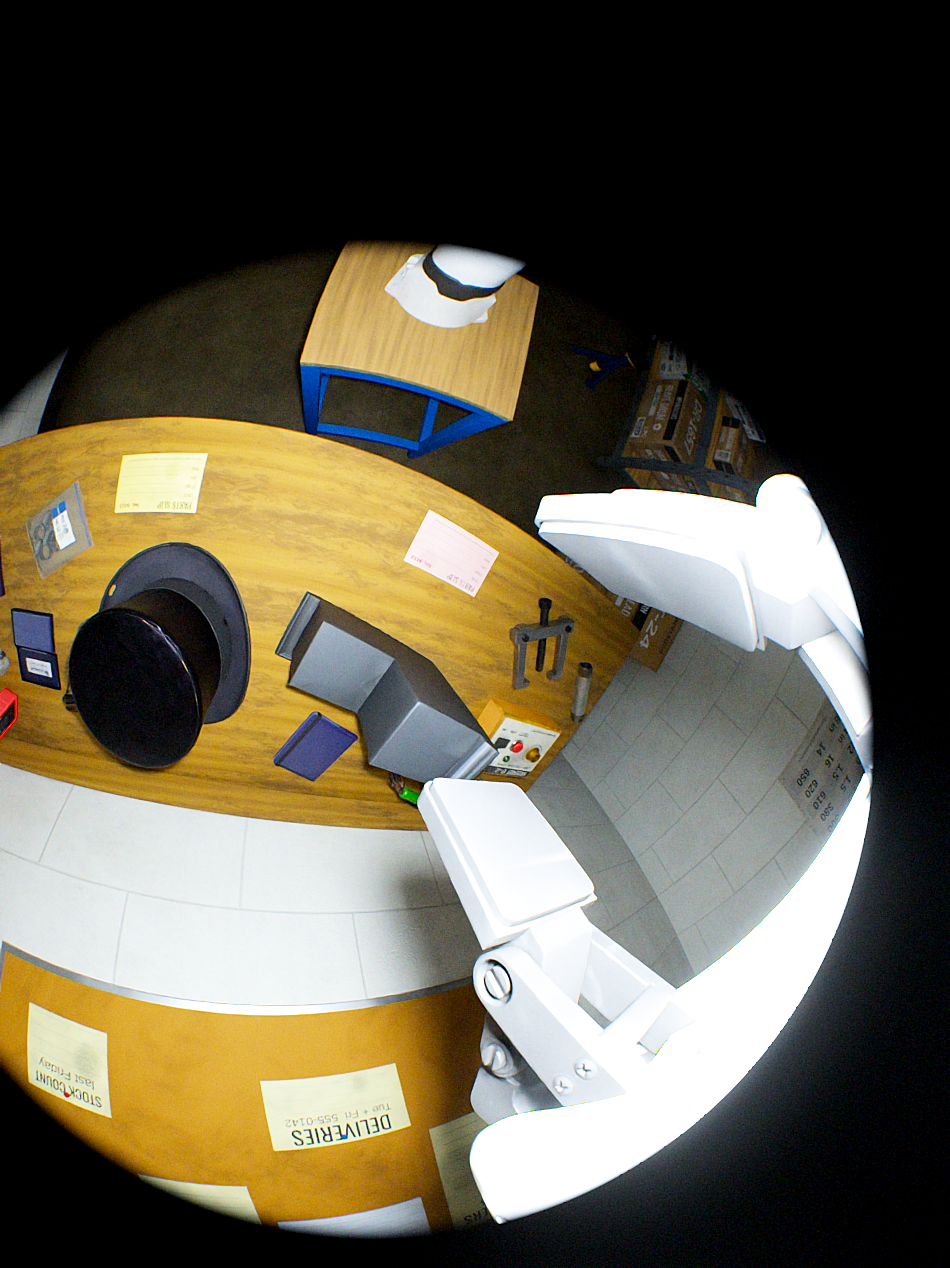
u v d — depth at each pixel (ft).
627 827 3.407
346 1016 1.123
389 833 2.266
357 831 2.178
